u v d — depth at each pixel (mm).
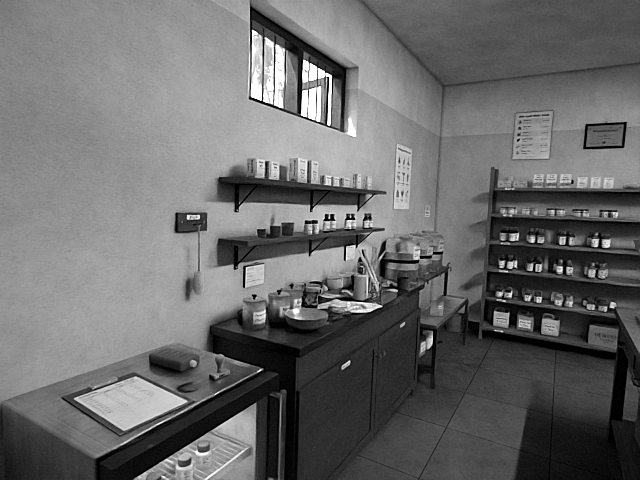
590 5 2856
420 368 3302
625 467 2081
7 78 1131
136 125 1478
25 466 1081
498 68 4206
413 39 3542
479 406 2997
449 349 4171
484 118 4665
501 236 4383
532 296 4530
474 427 2709
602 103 4090
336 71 2904
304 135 2417
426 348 3657
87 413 1075
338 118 3009
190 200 1718
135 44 1450
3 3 1110
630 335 1994
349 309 2187
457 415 2857
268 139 2131
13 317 1189
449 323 4220
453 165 4875
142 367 1386
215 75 1783
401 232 4015
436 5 2928
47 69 1215
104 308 1427
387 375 2566
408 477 2190
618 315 2396
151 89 1519
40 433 1025
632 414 2953
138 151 1493
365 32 3000
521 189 4233
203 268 1811
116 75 1399
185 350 1553
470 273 4856
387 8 2997
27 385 1235
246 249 2049
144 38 1478
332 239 2813
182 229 1674
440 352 3608
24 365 1224
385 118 3448
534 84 4386
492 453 2428
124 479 897
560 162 4309
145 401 1148
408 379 2959
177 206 1663
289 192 2331
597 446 2537
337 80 2992
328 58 2782
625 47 3564
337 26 2647
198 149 1734
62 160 1271
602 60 3888
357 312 2166
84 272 1357
